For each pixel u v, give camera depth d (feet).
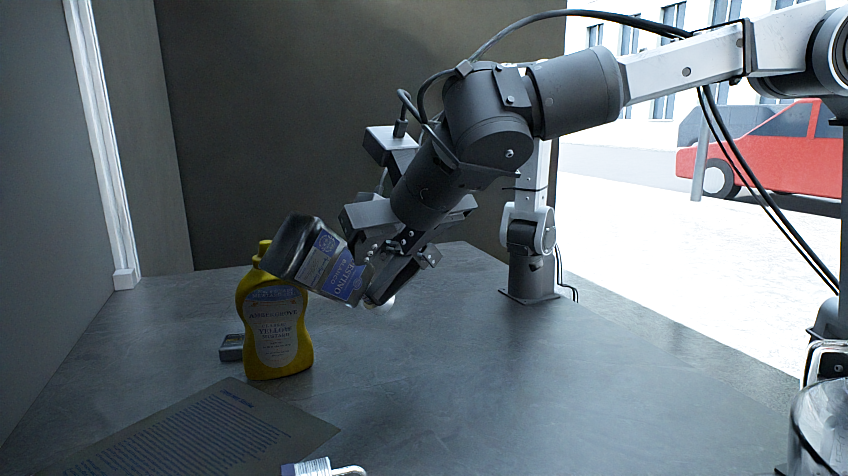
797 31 1.049
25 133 2.217
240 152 9.252
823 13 1.037
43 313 2.190
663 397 1.975
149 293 3.235
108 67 4.894
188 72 8.621
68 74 2.884
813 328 1.478
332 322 2.739
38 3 2.548
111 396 2.037
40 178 2.323
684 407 1.906
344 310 2.906
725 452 1.652
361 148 10.059
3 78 2.067
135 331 2.658
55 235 2.423
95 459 1.658
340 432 1.784
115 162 3.215
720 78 1.108
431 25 9.942
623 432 1.762
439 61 10.189
